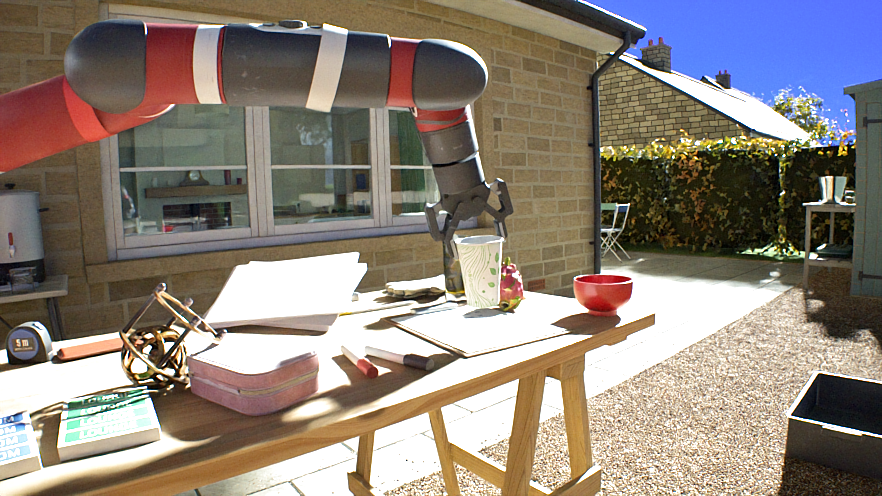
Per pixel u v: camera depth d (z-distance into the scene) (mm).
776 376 2532
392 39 561
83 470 422
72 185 2176
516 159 4150
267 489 1687
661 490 1617
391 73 555
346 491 1687
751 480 1603
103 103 495
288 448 517
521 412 874
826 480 1531
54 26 2037
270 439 508
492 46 3888
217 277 2687
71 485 394
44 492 378
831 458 1594
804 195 6703
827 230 6540
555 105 4430
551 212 4490
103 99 488
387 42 550
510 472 877
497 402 2447
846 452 1553
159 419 547
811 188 6625
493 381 712
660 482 1657
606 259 7542
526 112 4191
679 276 5818
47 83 598
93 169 2228
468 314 1030
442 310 1066
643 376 2697
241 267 1134
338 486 1719
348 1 3057
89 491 389
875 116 3979
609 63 4519
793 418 1683
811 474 1580
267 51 507
